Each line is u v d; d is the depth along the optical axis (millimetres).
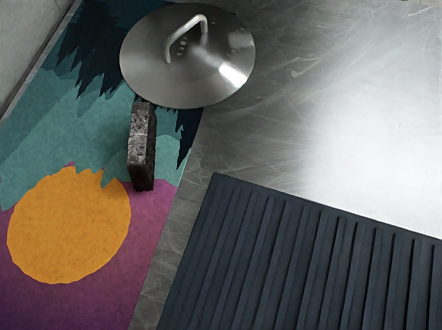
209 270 361
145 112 396
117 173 415
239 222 385
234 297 352
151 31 492
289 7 526
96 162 421
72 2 554
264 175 412
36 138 438
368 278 354
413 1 1759
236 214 389
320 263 364
